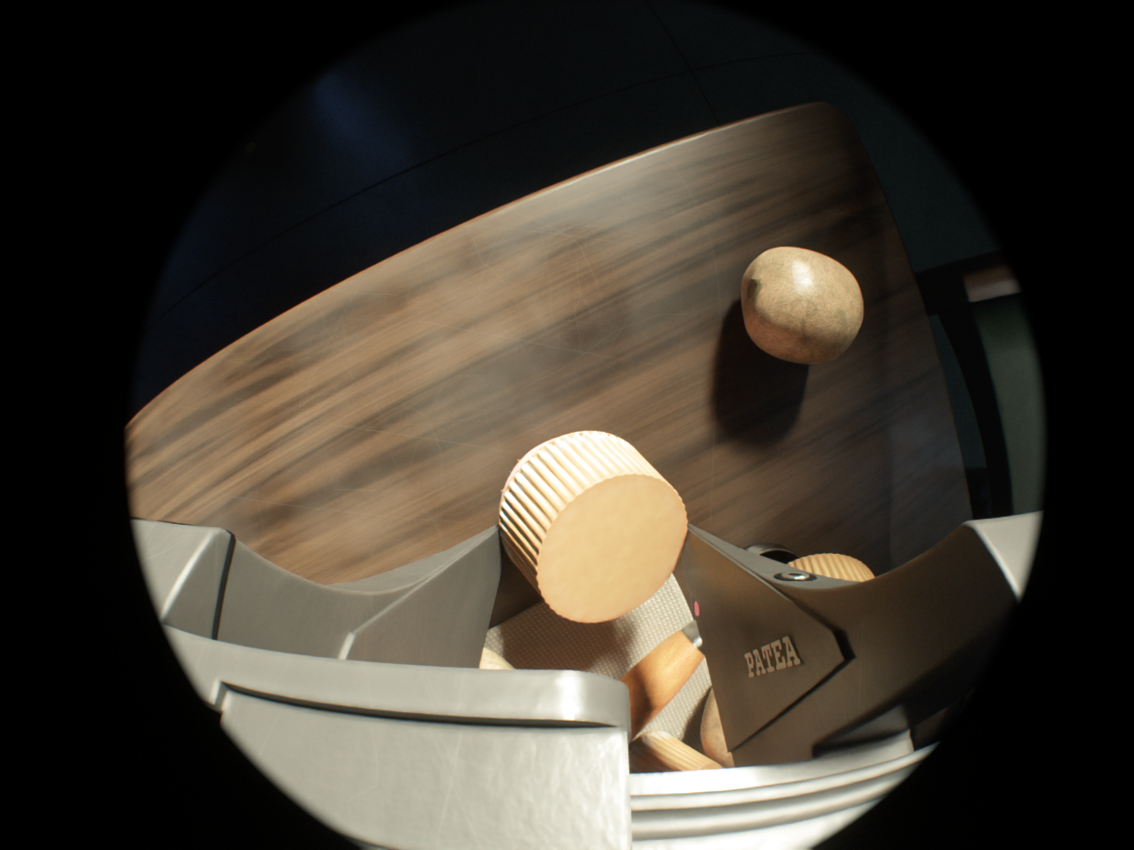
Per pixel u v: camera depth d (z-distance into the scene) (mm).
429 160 809
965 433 1131
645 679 170
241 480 152
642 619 187
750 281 153
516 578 175
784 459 189
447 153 814
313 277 799
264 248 773
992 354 239
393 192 805
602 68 837
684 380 177
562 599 121
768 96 906
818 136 173
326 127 759
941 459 207
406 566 92
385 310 154
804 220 177
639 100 860
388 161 794
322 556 161
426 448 163
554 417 169
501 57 799
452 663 96
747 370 181
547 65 818
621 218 164
